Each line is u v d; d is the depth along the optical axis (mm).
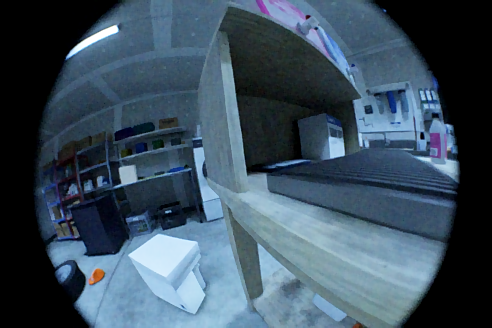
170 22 486
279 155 566
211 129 256
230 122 163
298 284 510
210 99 226
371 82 930
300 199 118
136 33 388
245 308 545
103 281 414
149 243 674
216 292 688
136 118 1689
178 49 958
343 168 131
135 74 1016
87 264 455
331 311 249
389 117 883
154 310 415
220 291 699
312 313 309
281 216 99
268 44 179
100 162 1173
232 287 736
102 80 647
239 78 323
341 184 78
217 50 144
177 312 462
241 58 227
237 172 176
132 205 1815
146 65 973
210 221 1905
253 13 93
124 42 392
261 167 349
